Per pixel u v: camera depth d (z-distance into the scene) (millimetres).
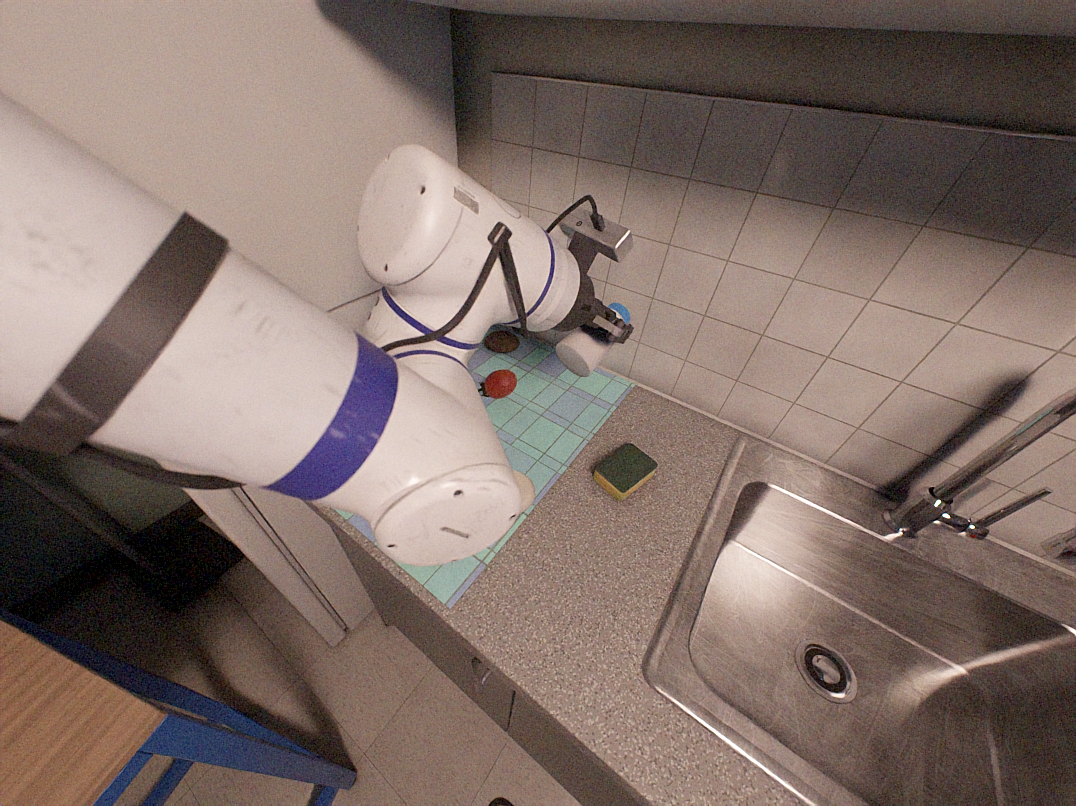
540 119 681
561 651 470
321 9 495
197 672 1176
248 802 985
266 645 1238
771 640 650
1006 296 473
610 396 826
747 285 631
